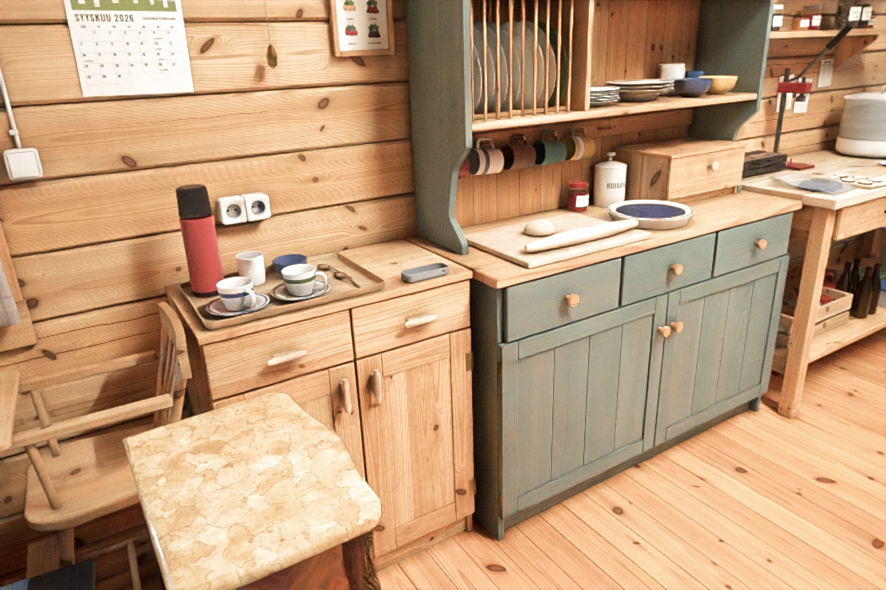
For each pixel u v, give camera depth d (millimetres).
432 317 1596
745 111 2287
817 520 1967
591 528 1973
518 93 1834
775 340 2422
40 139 1420
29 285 1489
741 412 2545
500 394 1735
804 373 2442
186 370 1299
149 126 1527
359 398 1593
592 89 2056
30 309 1505
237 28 1568
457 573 1819
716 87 2206
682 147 2245
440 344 1678
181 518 934
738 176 2326
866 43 2807
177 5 1483
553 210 2238
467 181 2021
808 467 2210
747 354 2354
